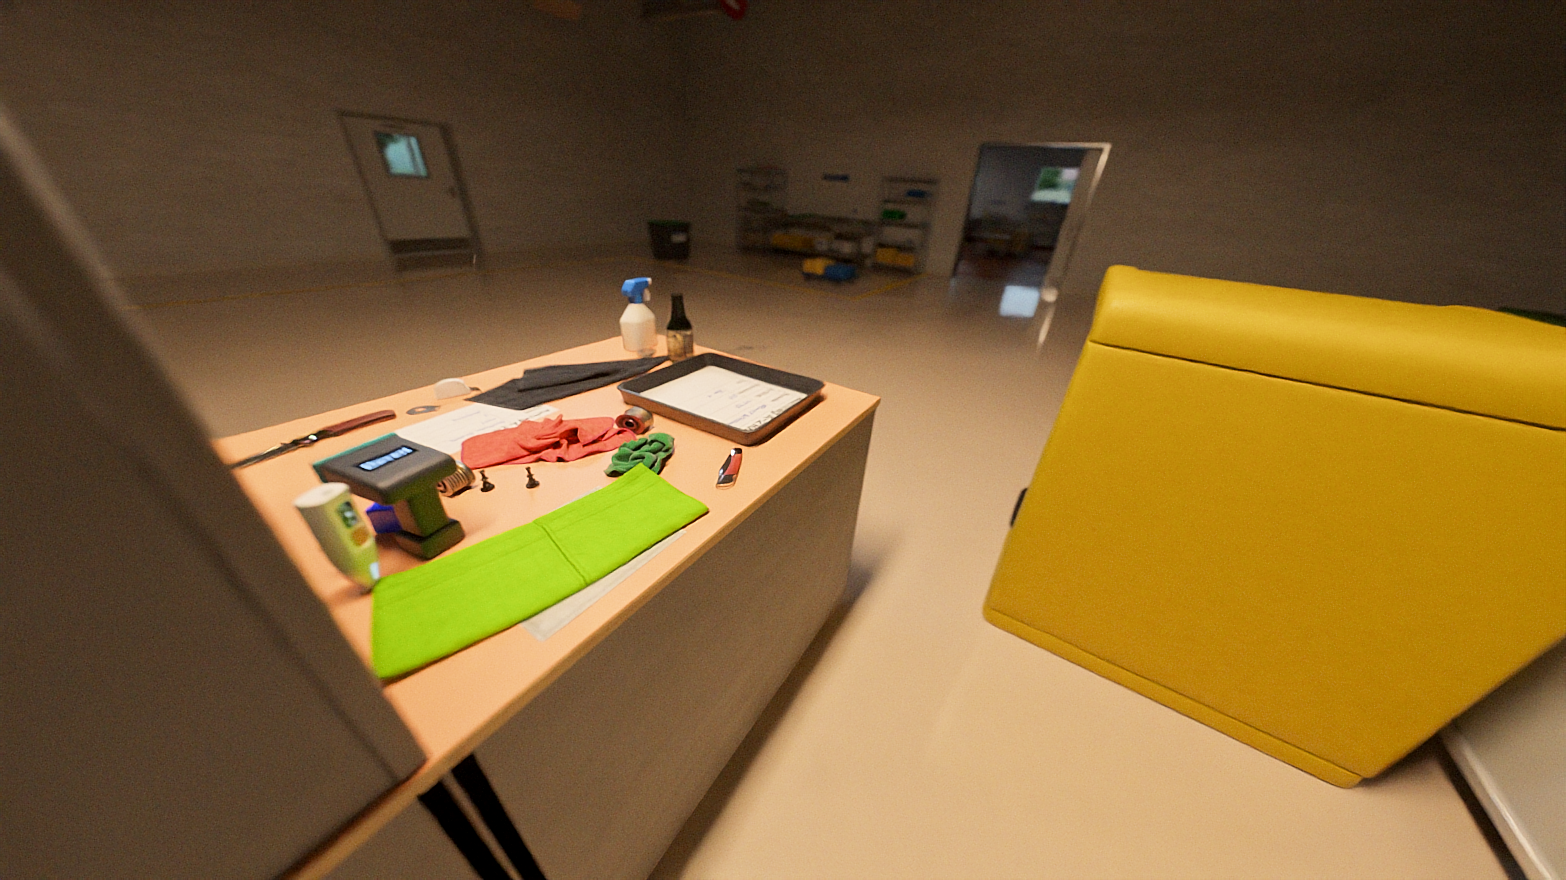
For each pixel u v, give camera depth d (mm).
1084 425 972
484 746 378
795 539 837
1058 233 12230
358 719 287
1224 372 818
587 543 541
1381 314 866
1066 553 1097
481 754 378
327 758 281
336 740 282
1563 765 790
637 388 921
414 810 341
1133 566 1026
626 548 528
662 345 1210
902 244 6826
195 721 224
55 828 197
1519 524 701
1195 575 966
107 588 189
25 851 192
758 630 822
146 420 183
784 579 853
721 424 764
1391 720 879
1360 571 821
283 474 627
